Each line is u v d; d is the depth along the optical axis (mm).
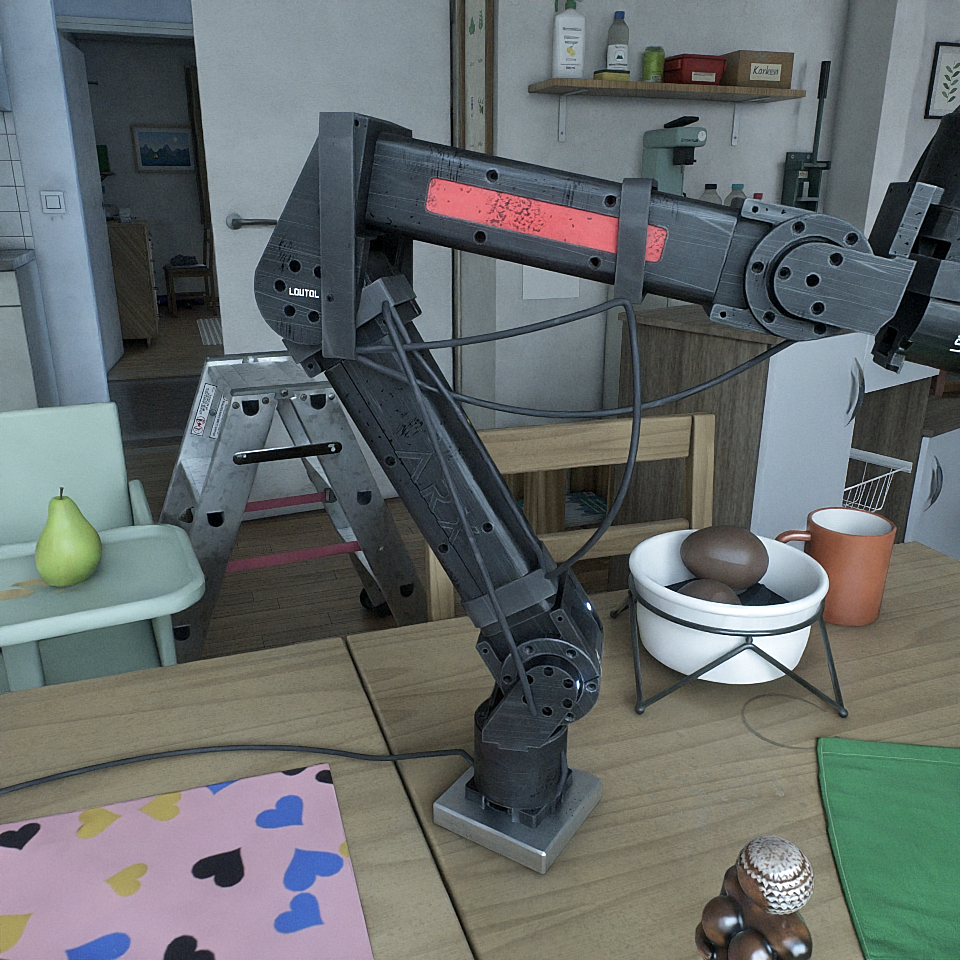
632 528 1138
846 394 1681
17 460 1246
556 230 424
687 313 1750
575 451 1093
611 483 2794
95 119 8299
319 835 550
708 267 416
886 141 2884
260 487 3064
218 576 1751
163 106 8460
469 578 495
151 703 693
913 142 4920
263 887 509
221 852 535
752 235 411
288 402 2101
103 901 498
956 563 958
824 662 756
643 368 1751
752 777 607
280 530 3009
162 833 551
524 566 488
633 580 743
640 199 409
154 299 6780
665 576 789
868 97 2887
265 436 1703
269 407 1689
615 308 2894
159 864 526
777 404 1542
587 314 418
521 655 500
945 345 409
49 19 3366
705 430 1135
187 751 628
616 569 1935
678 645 690
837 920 488
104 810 572
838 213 3071
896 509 2038
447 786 597
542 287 2859
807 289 400
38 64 3399
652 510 1809
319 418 1738
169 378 5453
